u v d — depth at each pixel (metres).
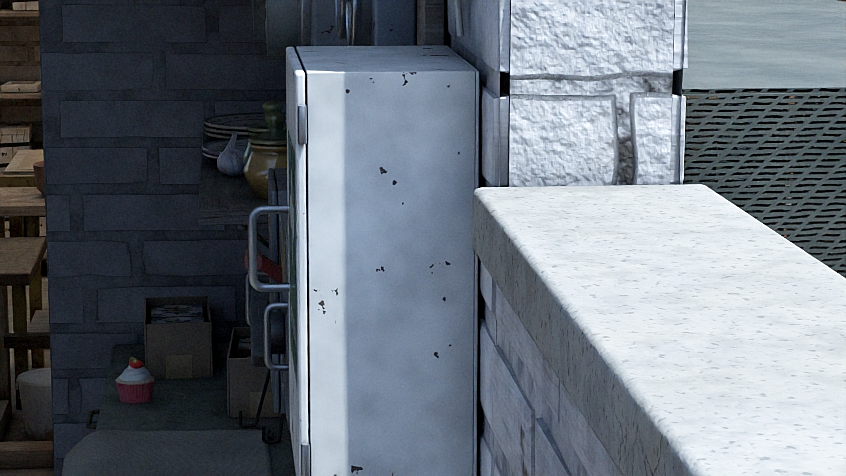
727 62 1.782
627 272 1.181
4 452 6.143
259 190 3.059
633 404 0.913
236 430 3.347
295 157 1.556
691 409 0.884
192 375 3.700
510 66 1.483
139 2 3.856
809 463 0.805
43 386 6.393
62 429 3.994
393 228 1.563
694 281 1.156
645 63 1.493
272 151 3.046
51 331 3.959
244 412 3.436
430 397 1.591
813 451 0.821
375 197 1.557
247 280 2.638
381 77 1.540
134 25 3.861
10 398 6.730
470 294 1.579
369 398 1.586
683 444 0.832
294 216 1.586
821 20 2.266
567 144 1.498
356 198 1.555
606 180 1.506
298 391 1.582
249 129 3.193
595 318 1.061
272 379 2.712
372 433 1.592
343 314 1.571
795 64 1.765
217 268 3.966
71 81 3.868
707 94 1.570
